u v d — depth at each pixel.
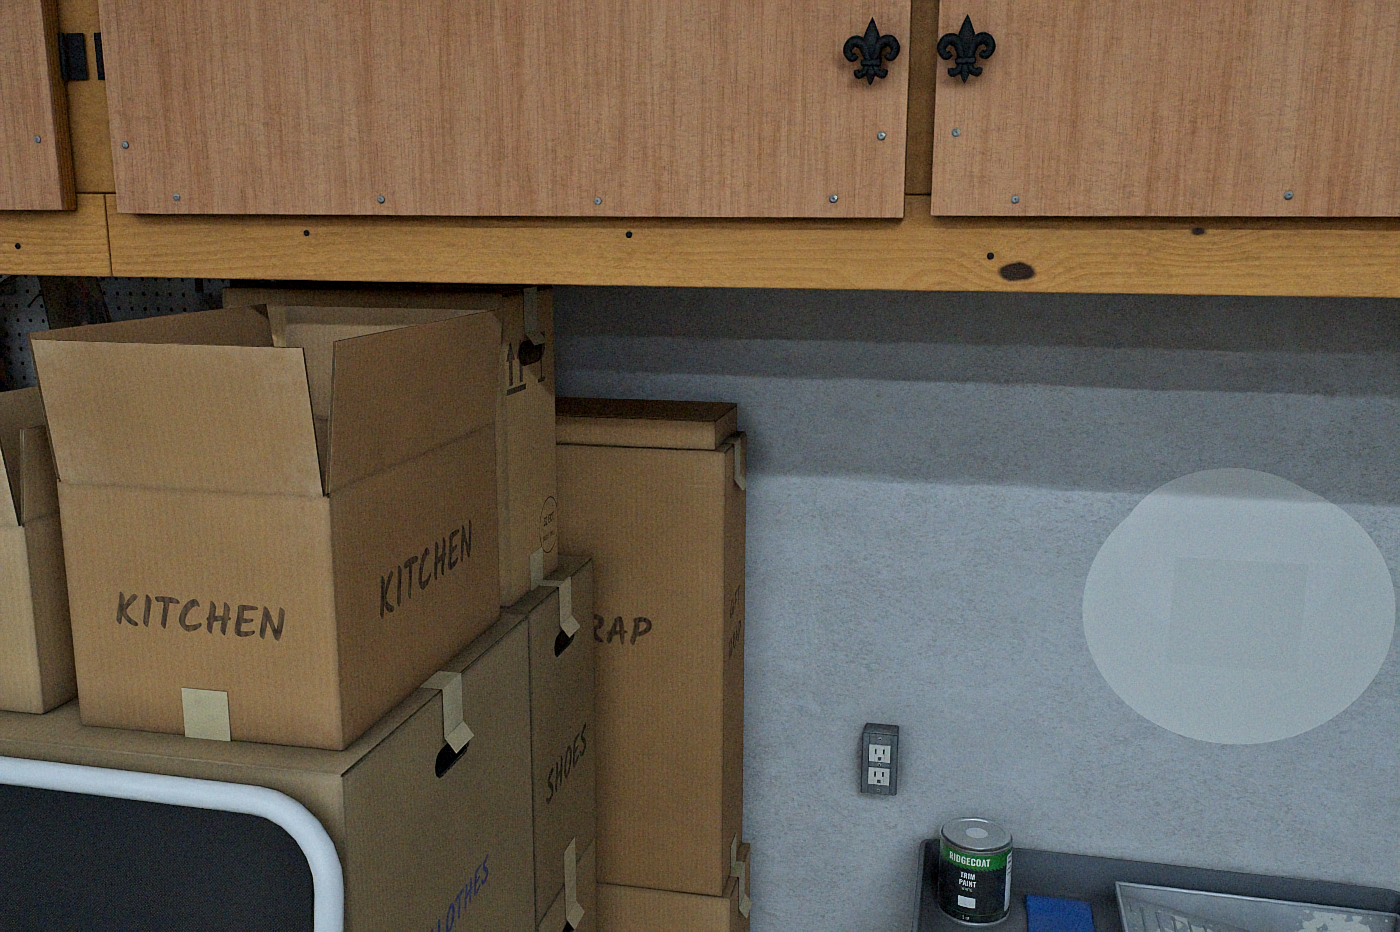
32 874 1.220
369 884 1.181
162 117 1.363
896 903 2.089
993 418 1.899
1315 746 1.892
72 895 1.168
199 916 1.137
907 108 1.202
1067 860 1.940
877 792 2.009
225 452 1.124
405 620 1.282
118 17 1.351
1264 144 1.136
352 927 1.154
